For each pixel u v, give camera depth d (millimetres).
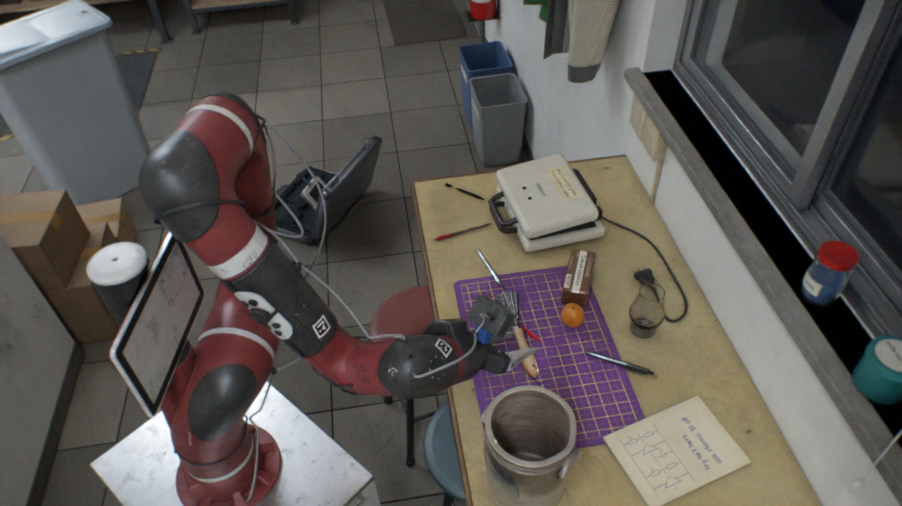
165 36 3992
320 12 4222
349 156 3156
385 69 3702
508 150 3007
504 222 1593
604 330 1423
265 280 951
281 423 1471
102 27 2579
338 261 2673
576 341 1406
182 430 1162
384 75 3661
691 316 1444
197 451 1187
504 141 2966
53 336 2207
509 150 3008
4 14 4379
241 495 1334
